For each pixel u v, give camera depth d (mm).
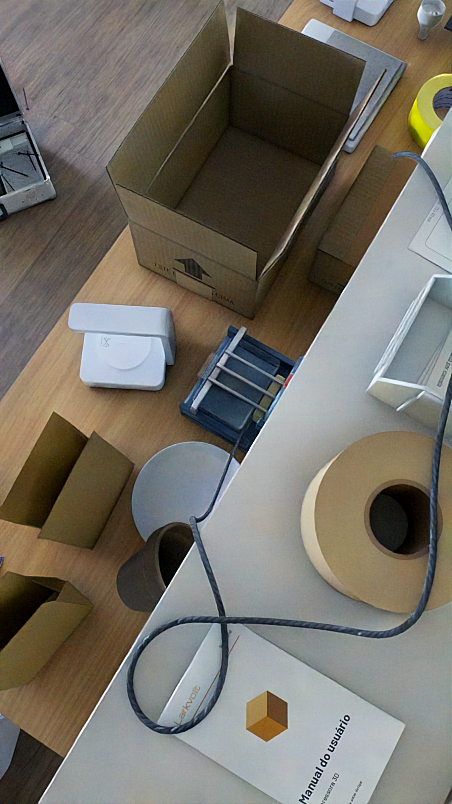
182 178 901
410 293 484
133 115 2026
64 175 1961
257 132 963
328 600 422
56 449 693
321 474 401
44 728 746
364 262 491
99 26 2126
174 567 781
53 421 666
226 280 808
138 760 393
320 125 879
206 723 394
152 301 900
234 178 952
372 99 969
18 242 1895
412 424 456
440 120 936
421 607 359
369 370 467
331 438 452
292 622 407
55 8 2147
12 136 1928
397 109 998
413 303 472
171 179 860
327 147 914
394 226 500
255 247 921
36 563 799
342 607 421
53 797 386
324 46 755
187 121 813
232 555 429
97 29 2123
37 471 670
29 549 804
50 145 1991
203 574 425
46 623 666
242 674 403
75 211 1926
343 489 382
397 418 457
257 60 827
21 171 1891
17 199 1862
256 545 431
